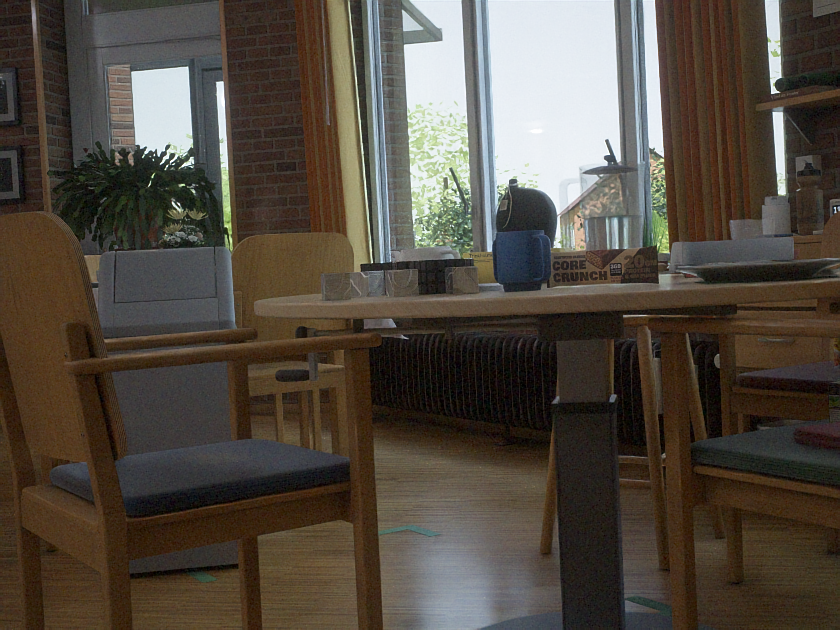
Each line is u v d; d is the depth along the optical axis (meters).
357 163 5.748
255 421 5.890
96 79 6.682
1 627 2.543
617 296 1.494
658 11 3.766
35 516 1.663
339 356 3.946
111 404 1.393
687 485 1.623
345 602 2.602
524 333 4.864
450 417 5.375
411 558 2.966
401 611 2.513
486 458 4.426
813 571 2.663
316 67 5.816
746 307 3.385
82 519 1.473
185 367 2.902
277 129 6.116
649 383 2.778
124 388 2.877
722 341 2.575
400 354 5.255
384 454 4.643
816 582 2.575
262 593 2.710
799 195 3.279
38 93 6.402
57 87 6.582
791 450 1.553
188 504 1.498
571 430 2.054
